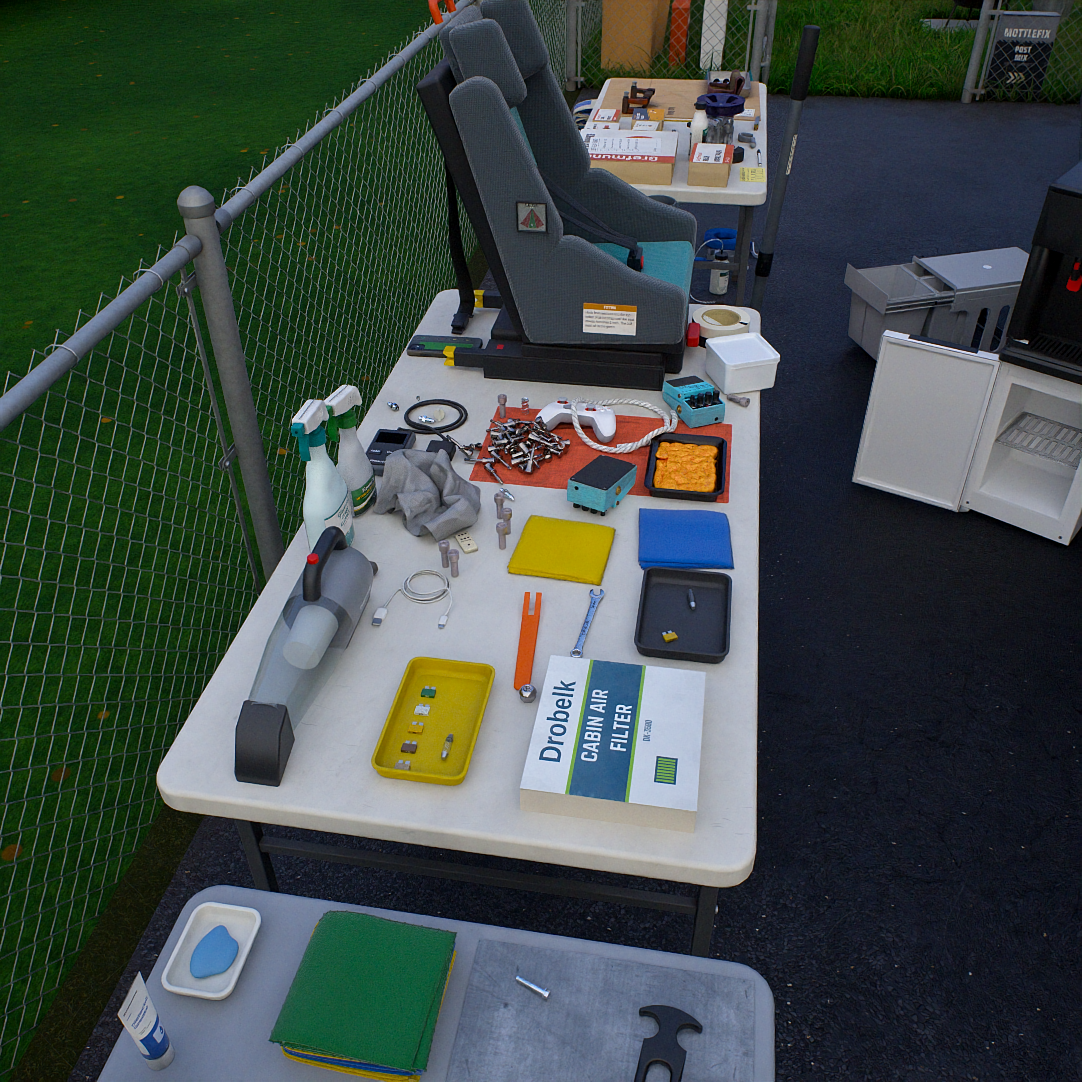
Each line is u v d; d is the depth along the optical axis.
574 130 2.121
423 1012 1.016
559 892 1.488
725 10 6.380
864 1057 1.749
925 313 3.549
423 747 1.335
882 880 2.018
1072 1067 1.731
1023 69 6.155
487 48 1.751
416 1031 1.002
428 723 1.368
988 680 2.440
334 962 1.053
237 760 1.288
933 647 2.531
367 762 1.322
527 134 2.132
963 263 3.671
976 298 3.538
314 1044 0.989
